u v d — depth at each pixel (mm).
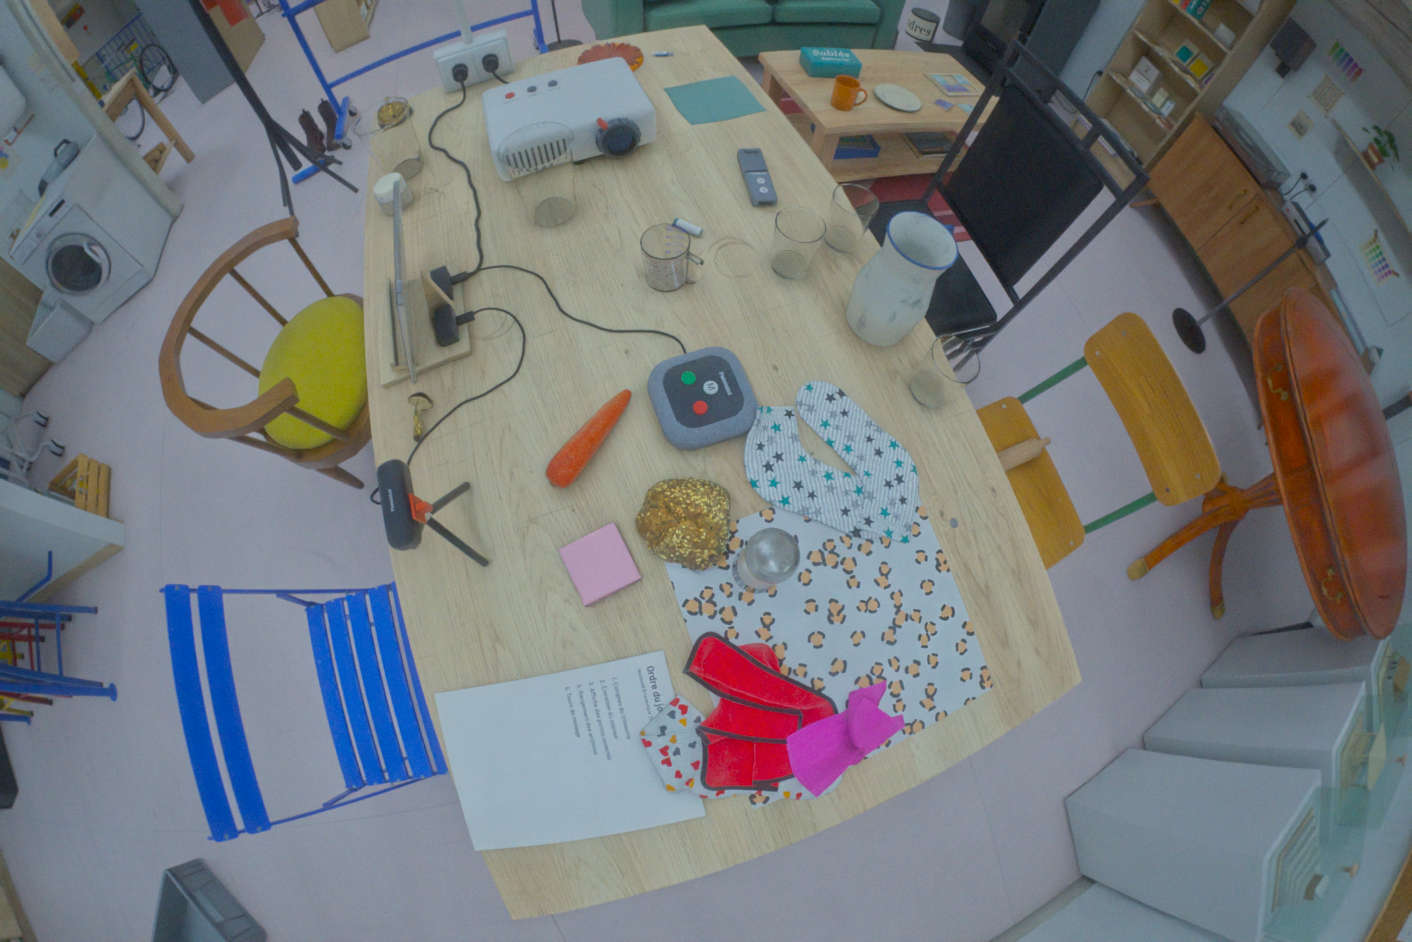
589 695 571
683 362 657
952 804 1183
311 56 1378
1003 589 624
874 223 1121
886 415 688
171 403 693
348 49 2202
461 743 545
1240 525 1450
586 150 770
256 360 1500
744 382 655
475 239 756
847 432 673
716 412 639
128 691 1103
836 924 1079
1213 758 894
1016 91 757
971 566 632
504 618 595
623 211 777
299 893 993
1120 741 1221
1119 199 660
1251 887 430
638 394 683
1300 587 1375
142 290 1624
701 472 656
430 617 590
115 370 1486
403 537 454
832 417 678
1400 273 626
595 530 630
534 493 640
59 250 1017
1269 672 947
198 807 1024
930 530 643
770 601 612
